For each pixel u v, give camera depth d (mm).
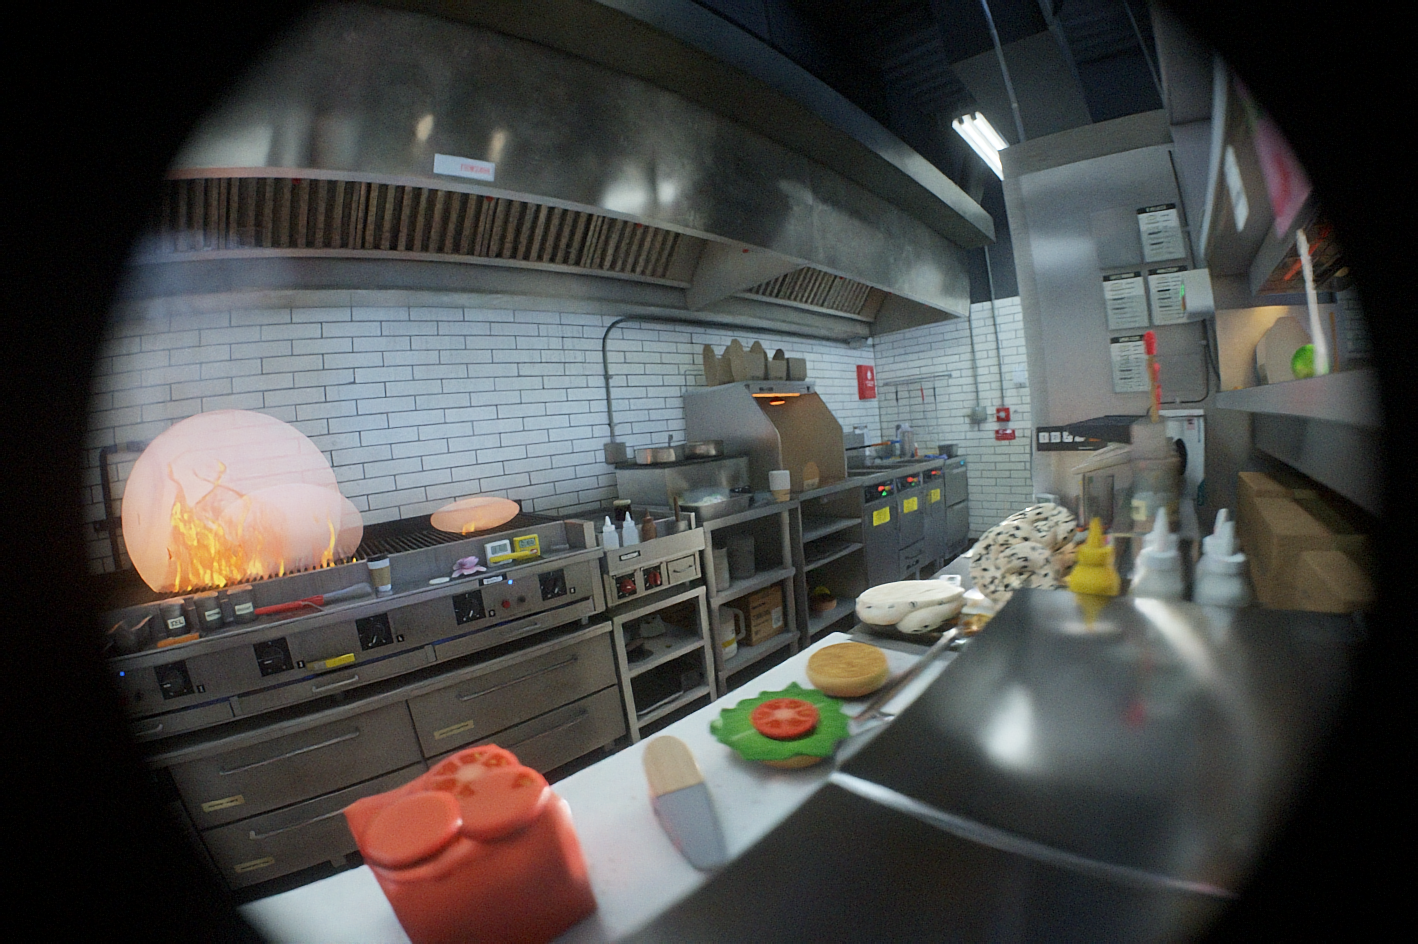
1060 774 229
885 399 4540
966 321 3889
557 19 1069
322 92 802
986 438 3931
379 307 1820
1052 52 1384
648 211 1516
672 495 2187
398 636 1263
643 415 2791
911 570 3348
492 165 1146
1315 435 474
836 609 2841
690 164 1591
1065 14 2230
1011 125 1955
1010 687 328
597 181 1371
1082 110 1743
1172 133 860
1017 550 680
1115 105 2676
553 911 251
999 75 1583
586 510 2422
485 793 267
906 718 313
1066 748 249
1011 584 685
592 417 2568
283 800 976
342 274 1550
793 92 1606
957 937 149
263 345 1505
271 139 757
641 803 389
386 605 1208
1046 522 720
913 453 3973
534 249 2010
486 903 220
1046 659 357
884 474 3047
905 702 508
